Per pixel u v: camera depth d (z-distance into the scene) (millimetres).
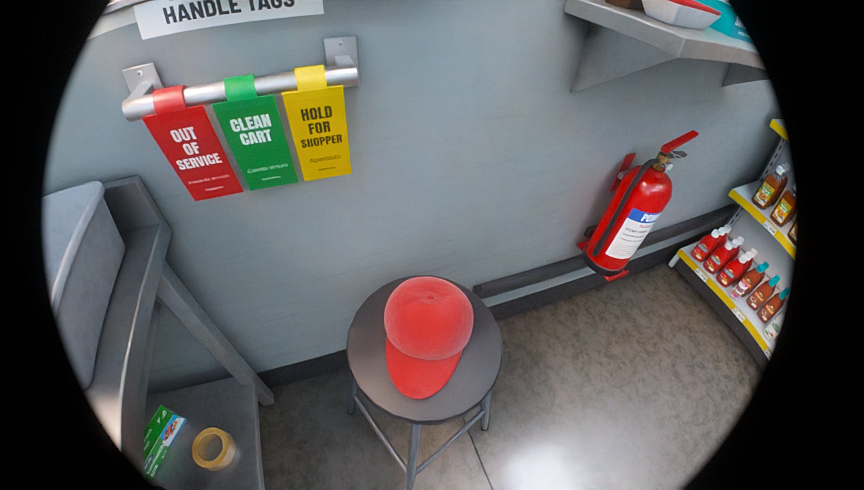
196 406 903
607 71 604
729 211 1532
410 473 779
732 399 1126
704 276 1460
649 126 886
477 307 732
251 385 967
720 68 822
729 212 1538
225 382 966
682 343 1338
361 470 999
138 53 407
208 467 750
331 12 467
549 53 632
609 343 1348
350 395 978
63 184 471
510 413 1145
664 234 1384
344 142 540
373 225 792
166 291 619
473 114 673
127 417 342
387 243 852
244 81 415
